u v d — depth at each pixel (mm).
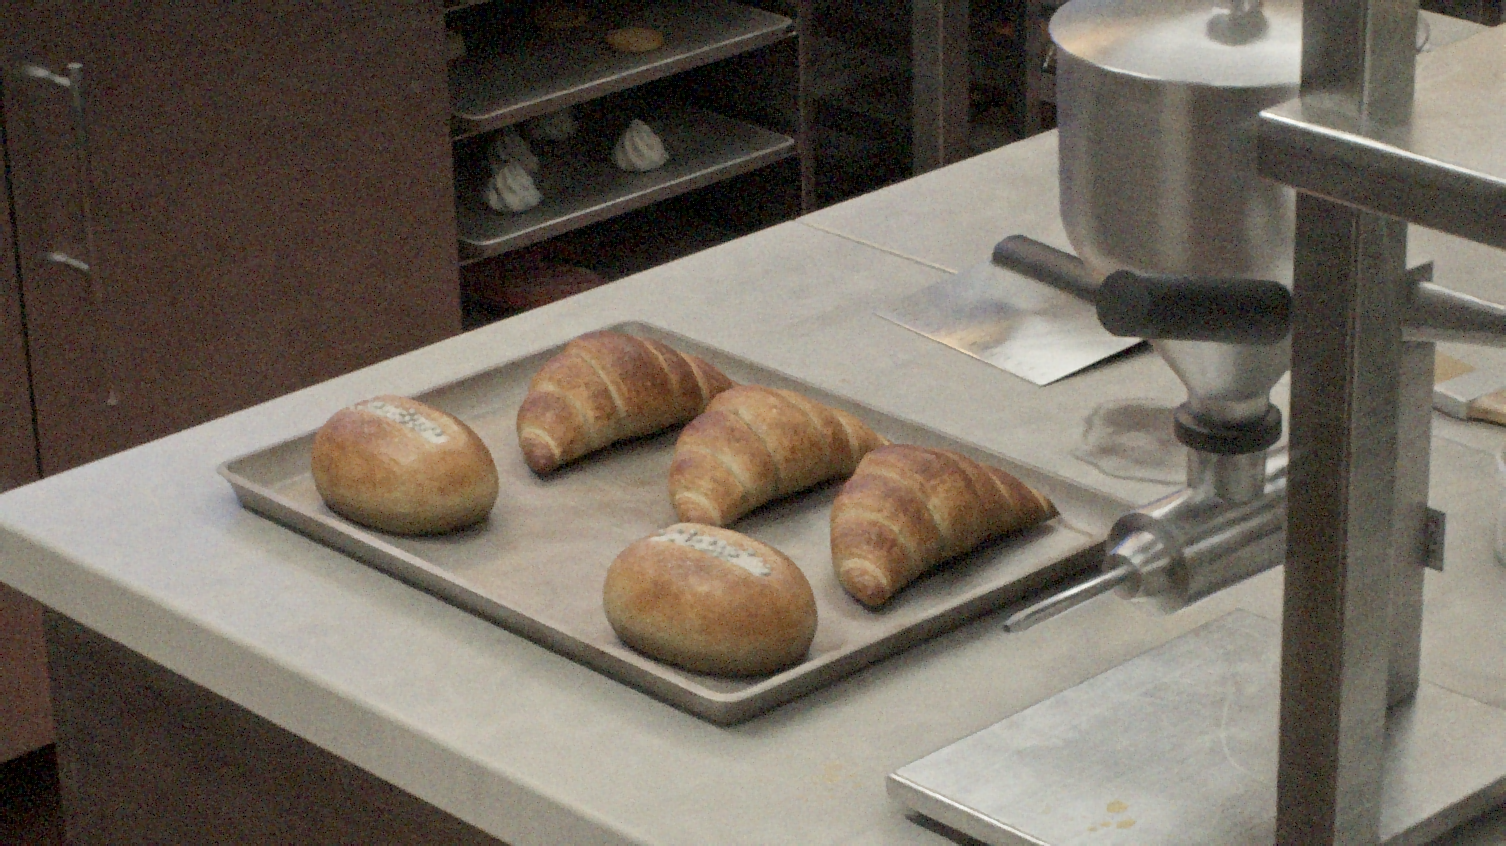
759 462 2111
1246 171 1630
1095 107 1652
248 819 2096
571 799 1852
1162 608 1747
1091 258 1687
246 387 3583
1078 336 2330
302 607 2043
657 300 2416
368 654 1992
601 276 4040
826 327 2370
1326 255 1454
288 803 2063
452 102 3782
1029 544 2088
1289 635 1526
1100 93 1647
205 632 2031
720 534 1980
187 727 2112
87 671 2170
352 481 2112
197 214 3490
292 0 3492
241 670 2018
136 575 2081
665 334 2316
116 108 3398
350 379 2314
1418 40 1655
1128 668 1910
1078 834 1766
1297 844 1558
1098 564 2068
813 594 1969
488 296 3941
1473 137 1402
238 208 3518
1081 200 1679
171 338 3510
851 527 2036
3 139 3339
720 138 4040
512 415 2257
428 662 1983
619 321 2332
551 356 2297
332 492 2126
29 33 3317
